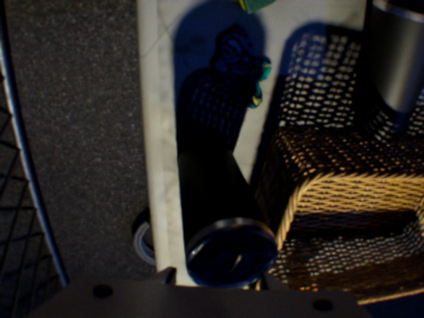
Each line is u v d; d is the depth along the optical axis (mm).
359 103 434
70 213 1405
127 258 1600
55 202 1363
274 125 469
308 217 568
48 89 1119
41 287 1617
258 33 399
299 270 548
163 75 405
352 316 99
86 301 100
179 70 405
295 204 369
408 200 598
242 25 390
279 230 391
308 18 399
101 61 1109
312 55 425
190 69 407
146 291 115
